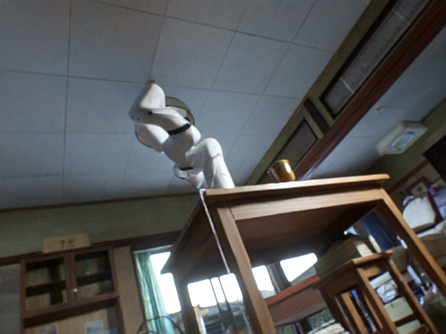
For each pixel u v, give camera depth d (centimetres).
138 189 389.1
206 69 282.2
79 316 295.6
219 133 359.8
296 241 167.6
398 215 131.5
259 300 83.4
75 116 271.6
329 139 333.3
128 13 220.1
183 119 115.4
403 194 533.3
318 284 135.3
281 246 163.5
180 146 122.5
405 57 263.0
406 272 245.7
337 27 298.4
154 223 390.1
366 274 123.5
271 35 278.4
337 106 330.2
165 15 230.5
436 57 395.2
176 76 276.5
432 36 252.5
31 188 321.2
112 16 217.8
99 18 215.8
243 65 293.9
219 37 261.2
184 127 119.2
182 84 285.8
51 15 203.8
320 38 301.6
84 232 349.9
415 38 254.6
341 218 157.5
